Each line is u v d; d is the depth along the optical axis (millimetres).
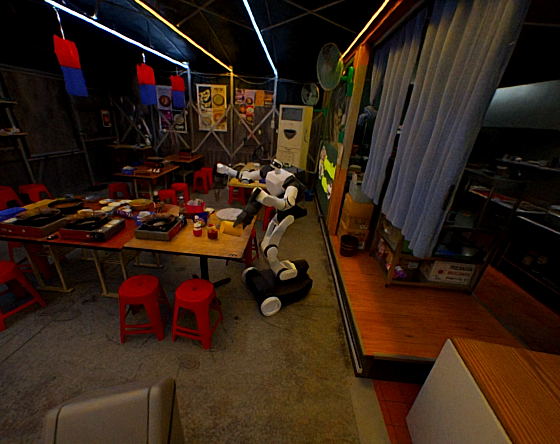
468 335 1979
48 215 2122
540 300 2910
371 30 2339
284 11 3068
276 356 1963
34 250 2457
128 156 5733
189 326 2164
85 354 1845
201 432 1455
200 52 4553
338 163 3325
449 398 1212
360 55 2717
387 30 2191
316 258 3399
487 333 2016
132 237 2054
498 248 3500
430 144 1401
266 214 3985
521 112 3102
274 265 2429
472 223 2258
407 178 1622
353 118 2866
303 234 4061
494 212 3625
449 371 1238
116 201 2774
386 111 2123
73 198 2622
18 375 1674
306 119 5048
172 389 1051
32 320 2089
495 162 4425
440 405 1274
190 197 5305
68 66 2485
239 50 4329
